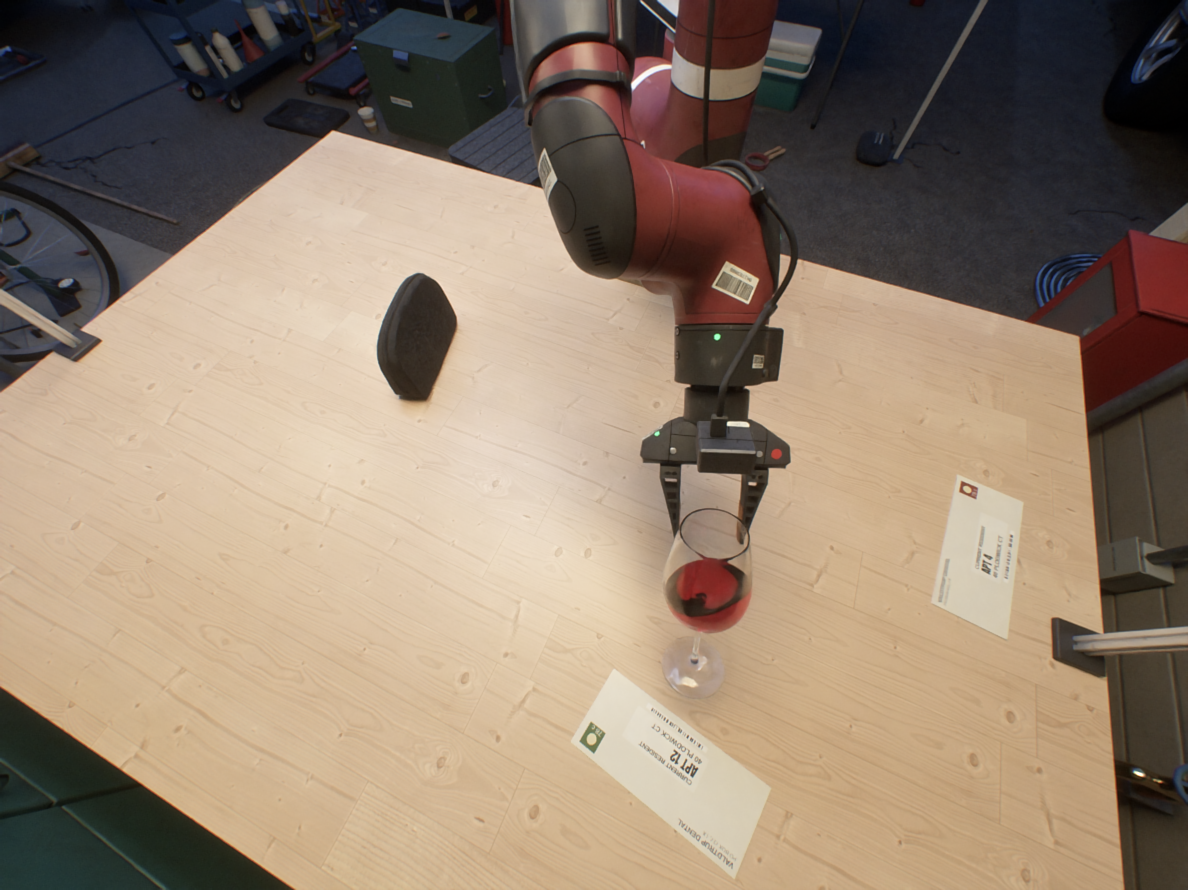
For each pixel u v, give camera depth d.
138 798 0.823
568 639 0.657
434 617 0.672
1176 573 0.900
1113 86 2.781
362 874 0.537
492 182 1.168
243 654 0.649
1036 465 0.786
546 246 1.053
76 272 2.178
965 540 0.721
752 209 0.348
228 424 0.830
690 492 0.764
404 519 0.743
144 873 0.692
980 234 2.291
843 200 2.423
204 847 0.793
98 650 0.653
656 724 0.606
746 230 0.349
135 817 0.780
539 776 0.581
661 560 0.711
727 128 0.549
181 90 2.807
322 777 0.582
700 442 0.346
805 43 2.548
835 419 0.831
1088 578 0.695
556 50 0.284
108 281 1.965
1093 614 0.671
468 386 0.868
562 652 0.649
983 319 0.943
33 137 2.731
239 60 2.777
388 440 0.813
